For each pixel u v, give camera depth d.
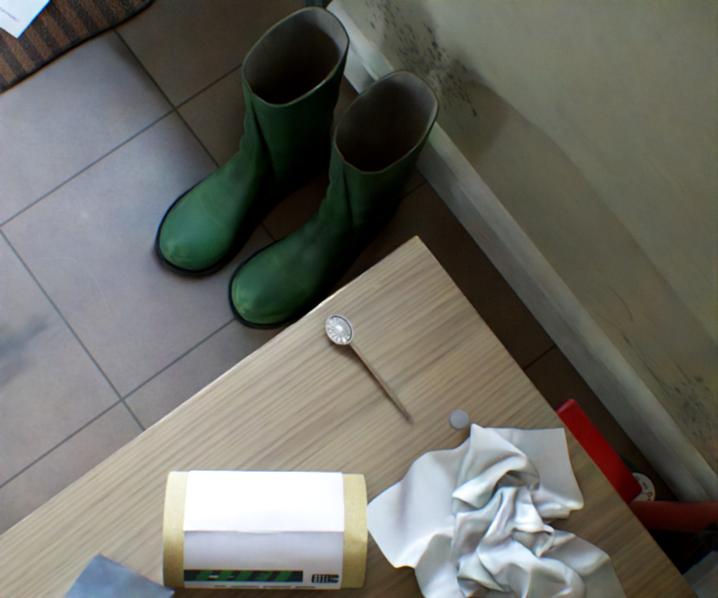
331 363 0.664
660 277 1.080
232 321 1.423
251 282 1.382
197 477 0.593
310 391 0.659
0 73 1.457
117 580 0.547
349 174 1.129
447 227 1.470
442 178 1.420
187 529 0.568
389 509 0.633
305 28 1.163
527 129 1.131
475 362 0.673
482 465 0.634
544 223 1.258
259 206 1.408
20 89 1.465
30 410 1.380
